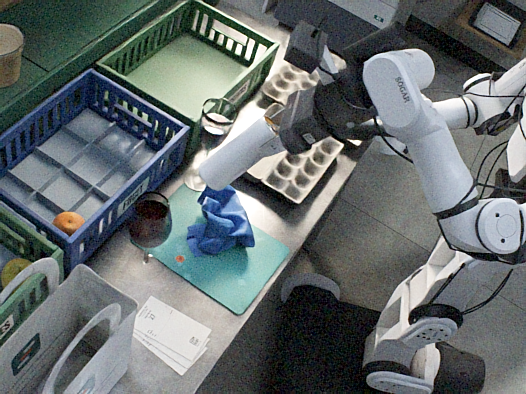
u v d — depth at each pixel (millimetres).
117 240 1352
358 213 2639
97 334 1145
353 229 2580
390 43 895
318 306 2064
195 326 1267
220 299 1321
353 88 914
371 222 2626
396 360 1834
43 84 1369
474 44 3426
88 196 1379
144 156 1491
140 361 1198
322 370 1949
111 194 1402
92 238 1321
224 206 1464
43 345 1038
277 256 1422
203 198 1432
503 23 3077
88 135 1489
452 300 1558
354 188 2721
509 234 858
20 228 1170
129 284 1295
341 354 2024
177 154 1458
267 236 1449
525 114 1205
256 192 1525
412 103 855
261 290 1362
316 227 2334
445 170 882
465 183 883
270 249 1429
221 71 1742
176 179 1492
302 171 1568
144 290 1295
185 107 1625
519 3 3140
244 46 1743
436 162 885
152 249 1356
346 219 2604
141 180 1331
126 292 1282
